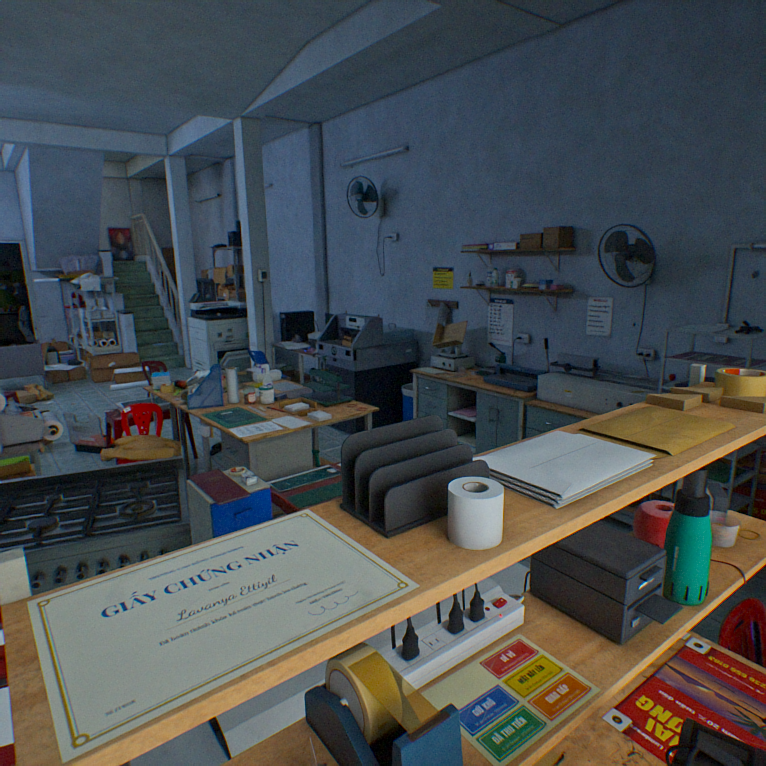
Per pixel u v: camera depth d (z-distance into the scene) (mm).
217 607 488
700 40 3369
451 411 4978
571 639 875
